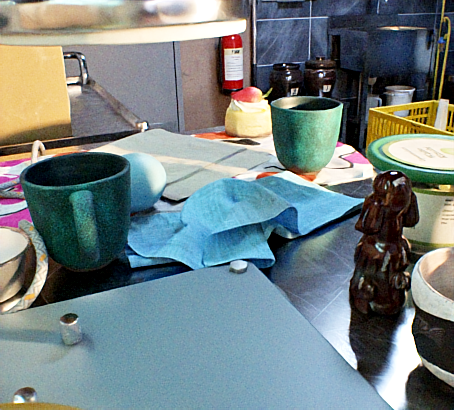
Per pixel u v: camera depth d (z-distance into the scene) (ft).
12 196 1.800
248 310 1.078
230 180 1.572
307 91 11.354
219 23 0.552
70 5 0.484
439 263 0.958
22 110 2.822
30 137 2.890
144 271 1.319
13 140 2.854
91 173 1.411
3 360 0.944
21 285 1.237
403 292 1.088
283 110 1.813
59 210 1.173
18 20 0.507
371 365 0.962
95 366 0.925
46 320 1.061
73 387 0.875
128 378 0.894
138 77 10.492
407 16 12.600
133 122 3.202
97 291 1.235
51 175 1.366
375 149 1.407
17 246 1.294
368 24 12.123
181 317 1.061
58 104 2.893
